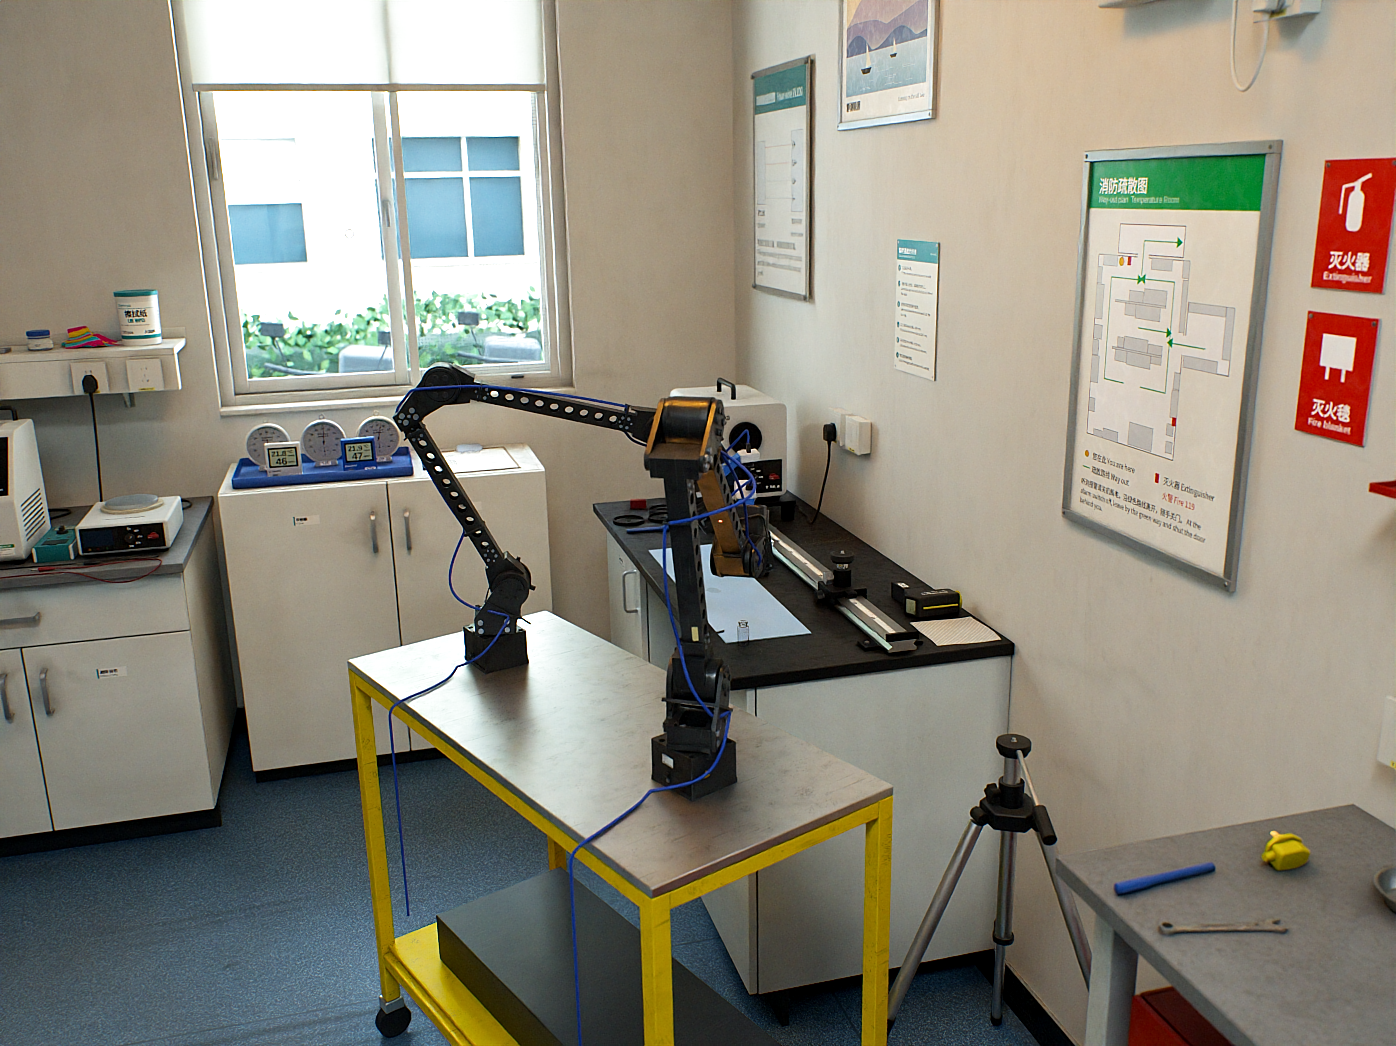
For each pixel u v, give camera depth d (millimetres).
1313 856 1467
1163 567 1955
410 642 3606
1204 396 1813
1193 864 1455
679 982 2180
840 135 3072
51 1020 2607
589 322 3955
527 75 3745
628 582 3352
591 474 4087
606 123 3810
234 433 3752
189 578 3236
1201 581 1867
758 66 3625
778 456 3312
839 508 3309
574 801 1768
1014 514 2399
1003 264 2354
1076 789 2268
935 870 2542
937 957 2602
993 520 2483
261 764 3581
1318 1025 1175
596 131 3809
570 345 4003
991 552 2504
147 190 3518
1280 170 1632
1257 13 1600
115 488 3701
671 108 3851
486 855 3221
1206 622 1864
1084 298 2090
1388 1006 1200
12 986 2722
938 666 2417
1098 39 1996
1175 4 1806
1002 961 2375
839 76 3014
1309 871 1435
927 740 2454
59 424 3614
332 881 3113
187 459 3735
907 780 2466
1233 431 1758
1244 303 1713
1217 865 1452
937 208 2598
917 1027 2531
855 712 2393
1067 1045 2365
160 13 3414
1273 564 1712
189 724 3229
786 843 1682
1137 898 1388
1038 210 2217
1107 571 2107
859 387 3099
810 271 3361
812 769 1850
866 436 3047
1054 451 2237
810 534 3226
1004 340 2376
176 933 2906
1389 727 1492
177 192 3540
